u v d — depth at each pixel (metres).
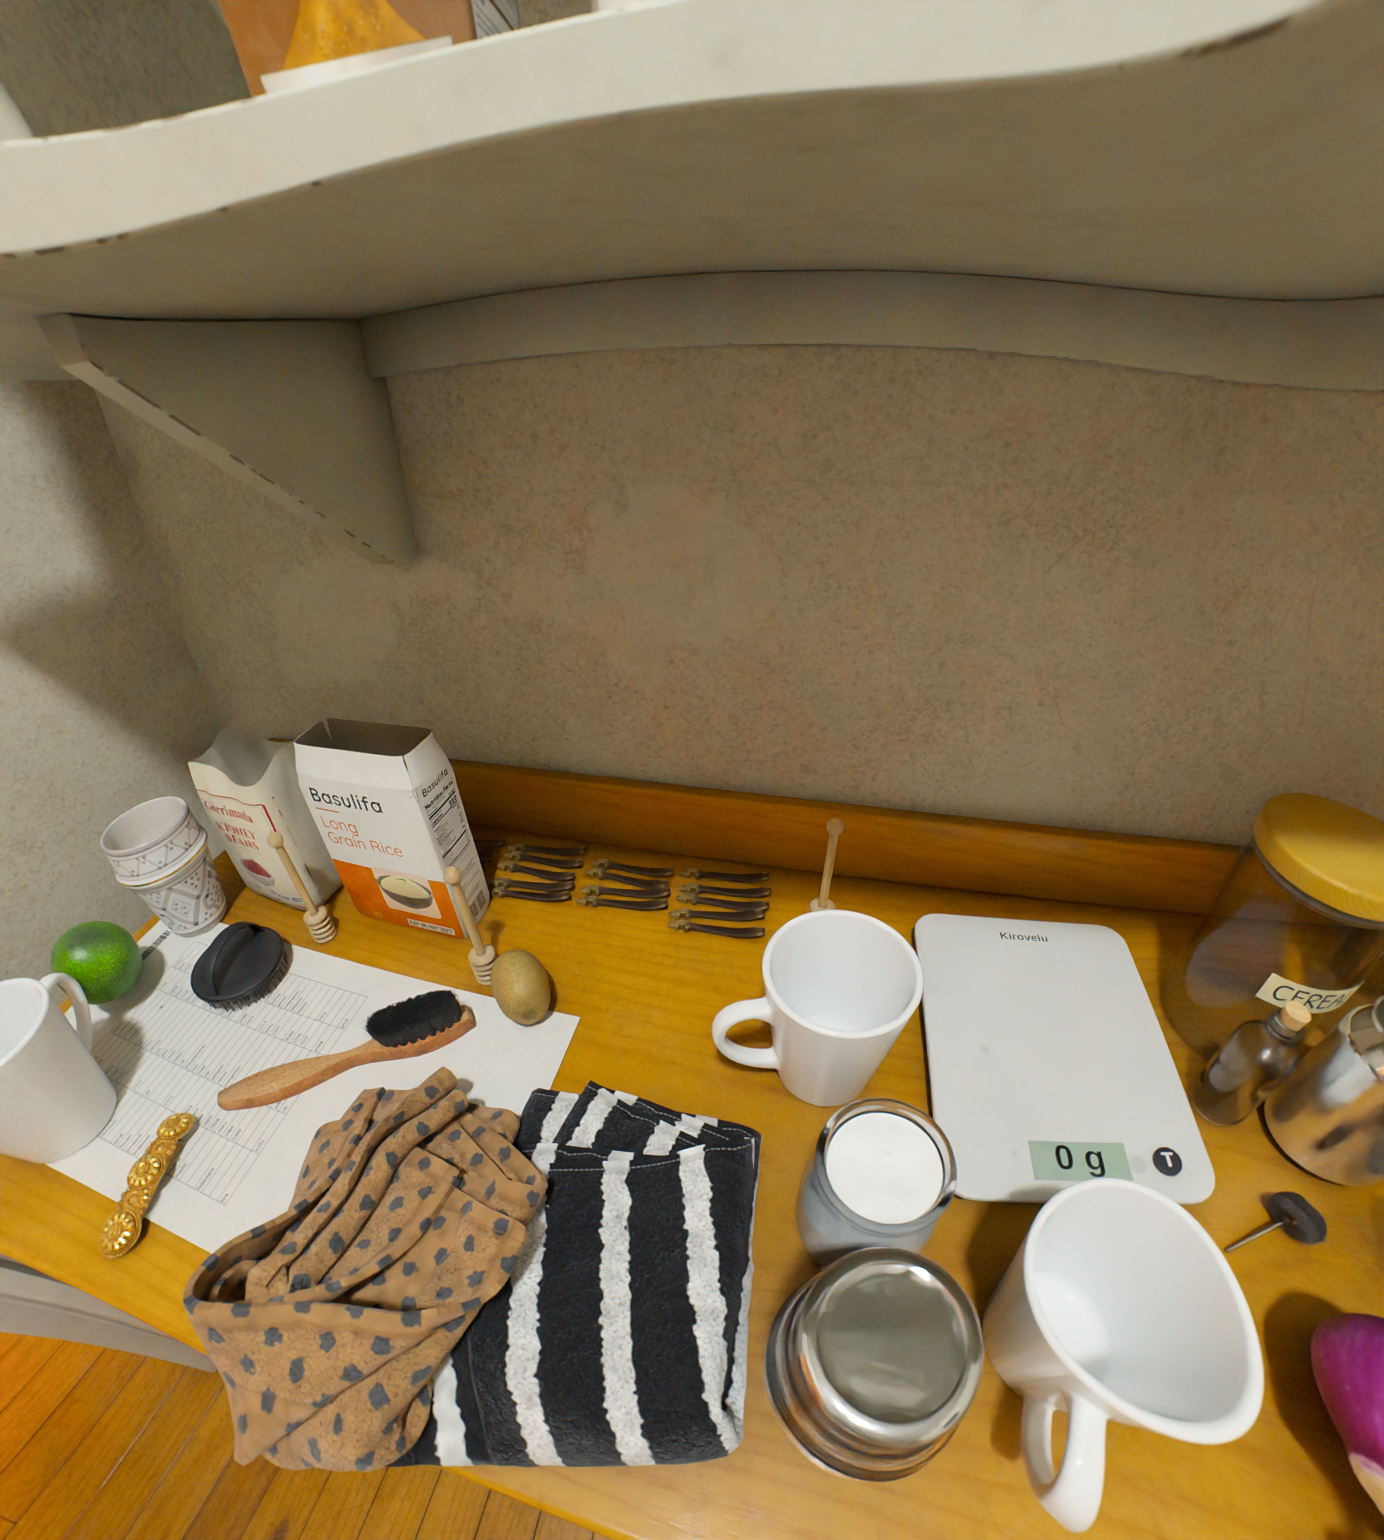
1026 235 0.197
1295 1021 0.283
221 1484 0.720
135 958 0.417
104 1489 0.727
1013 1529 0.201
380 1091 0.368
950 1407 0.162
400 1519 0.692
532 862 0.571
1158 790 0.448
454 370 0.396
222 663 0.603
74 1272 0.273
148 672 0.561
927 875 0.523
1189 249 0.187
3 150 0.138
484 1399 0.224
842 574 0.420
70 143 0.133
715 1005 0.440
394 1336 0.210
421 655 0.538
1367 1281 0.257
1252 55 0.089
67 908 0.491
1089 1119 0.332
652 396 0.382
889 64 0.096
